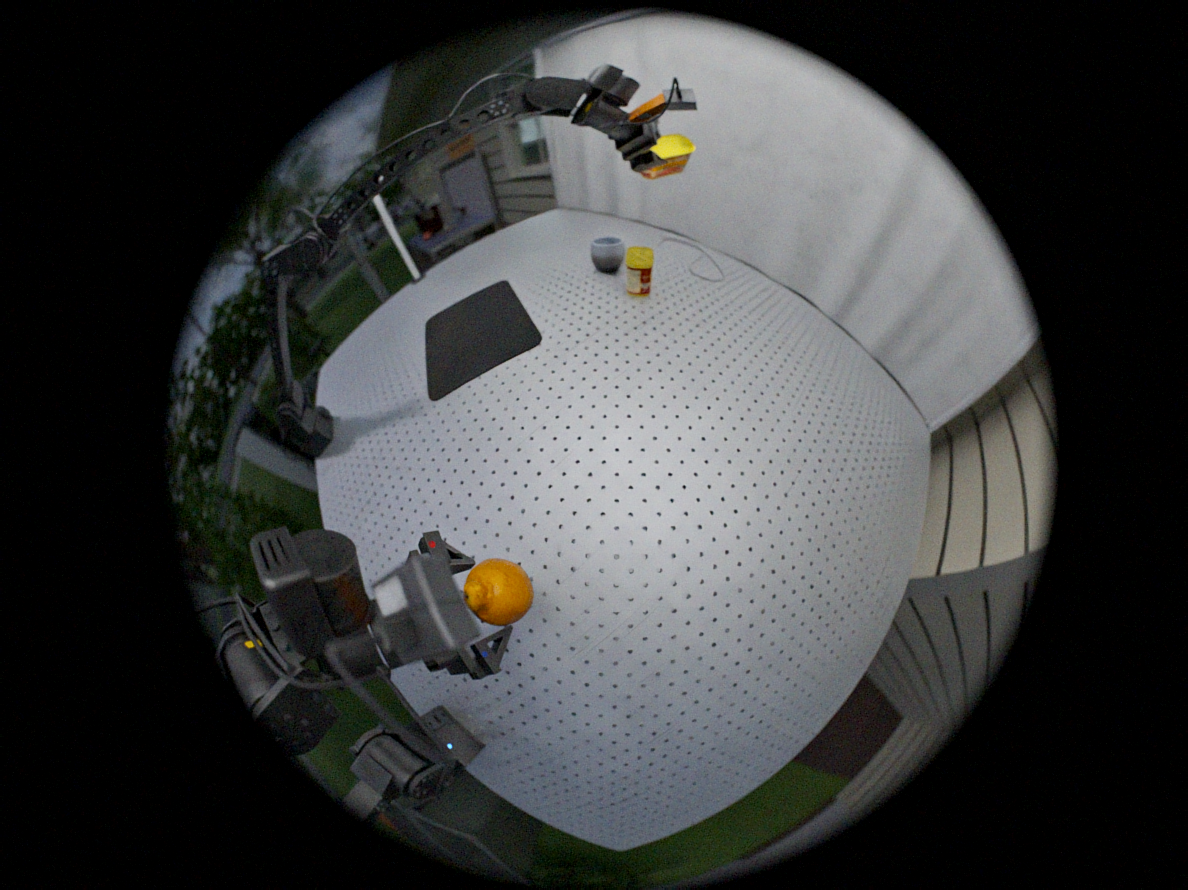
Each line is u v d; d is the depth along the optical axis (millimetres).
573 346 432
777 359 413
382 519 319
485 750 169
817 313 487
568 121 397
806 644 225
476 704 209
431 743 120
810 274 451
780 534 300
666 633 257
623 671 239
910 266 183
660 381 395
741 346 425
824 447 340
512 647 252
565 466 346
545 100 92
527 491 334
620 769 165
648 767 164
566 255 591
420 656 64
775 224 409
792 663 217
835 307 446
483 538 310
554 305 487
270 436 725
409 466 355
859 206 190
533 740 189
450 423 383
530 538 310
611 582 286
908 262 181
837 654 205
